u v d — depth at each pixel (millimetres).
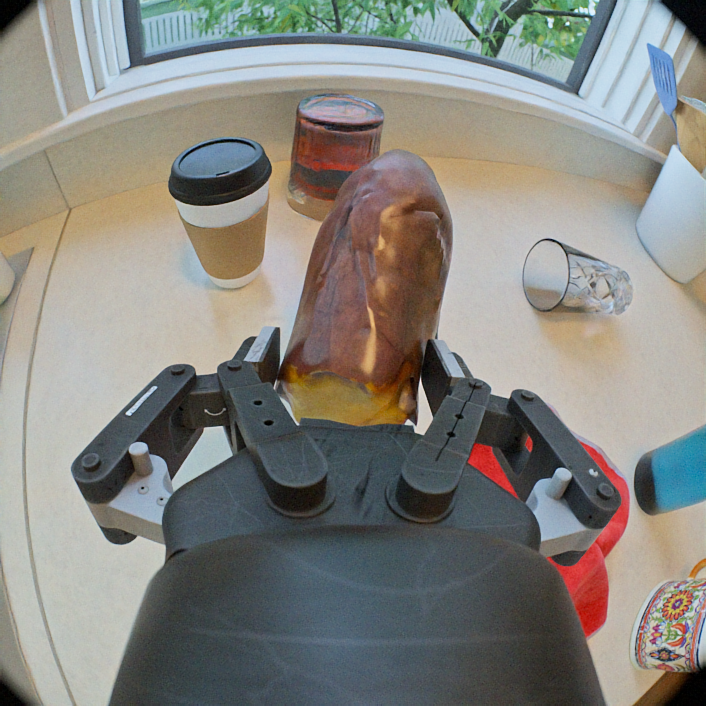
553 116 336
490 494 74
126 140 267
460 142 387
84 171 273
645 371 286
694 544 197
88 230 288
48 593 141
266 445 72
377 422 156
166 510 64
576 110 364
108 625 143
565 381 266
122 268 269
